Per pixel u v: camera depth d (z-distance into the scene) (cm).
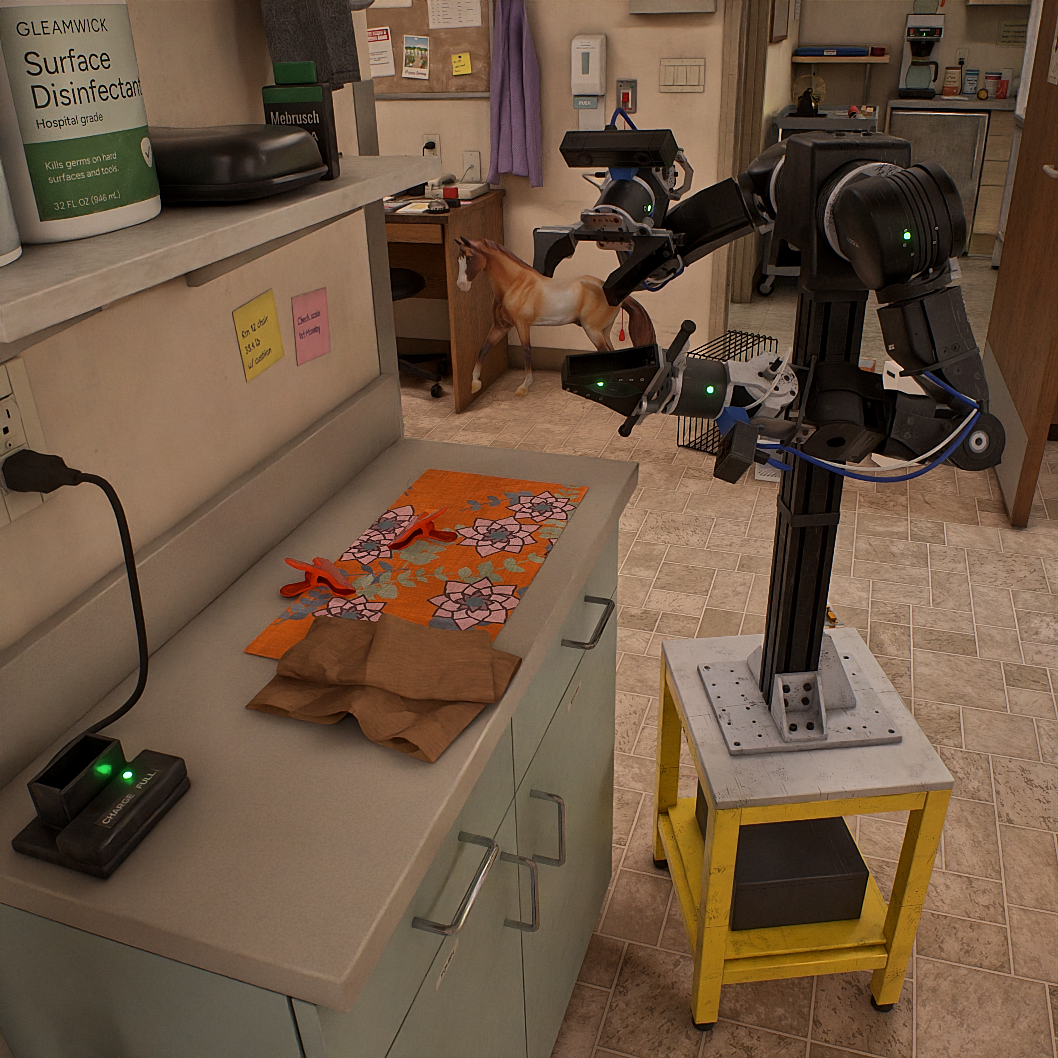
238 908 63.0
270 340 103.9
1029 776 191.9
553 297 98.2
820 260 103.1
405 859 66.5
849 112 489.3
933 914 163.1
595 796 138.0
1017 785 189.8
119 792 68.7
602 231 103.7
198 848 67.8
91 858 64.4
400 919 65.6
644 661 231.0
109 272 50.2
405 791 72.5
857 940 141.6
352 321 120.6
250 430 102.7
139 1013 68.2
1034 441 269.9
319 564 100.1
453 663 82.9
